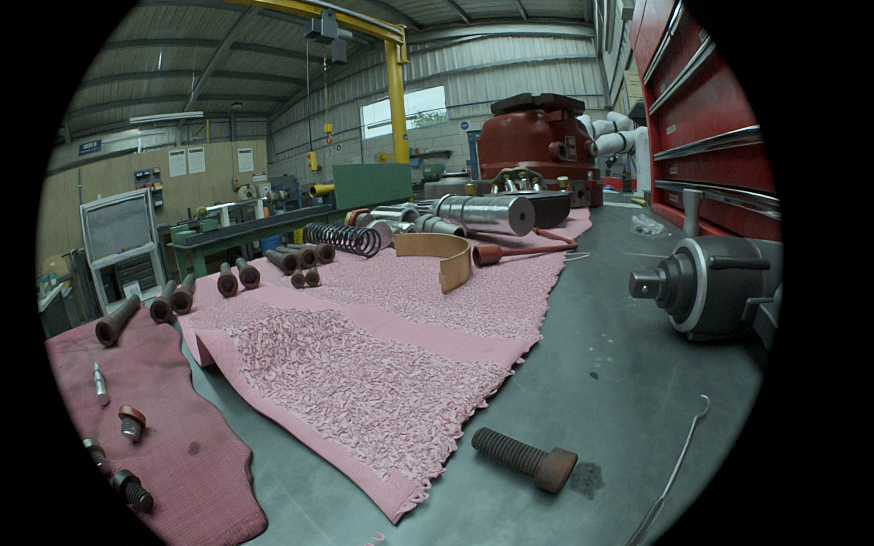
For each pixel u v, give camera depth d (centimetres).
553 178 61.2
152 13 188.1
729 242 8.4
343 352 13.9
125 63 248.8
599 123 114.1
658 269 11.5
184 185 354.1
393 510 5.8
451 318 16.9
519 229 30.0
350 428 9.1
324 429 9.0
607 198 94.8
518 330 14.6
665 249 26.3
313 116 700.0
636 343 11.7
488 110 467.0
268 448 8.2
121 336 15.0
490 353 12.8
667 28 22.2
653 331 12.3
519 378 11.5
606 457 6.3
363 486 6.6
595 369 10.8
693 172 32.5
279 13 351.3
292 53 501.2
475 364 12.2
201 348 11.5
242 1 138.0
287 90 691.5
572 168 61.8
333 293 23.0
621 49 176.8
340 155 679.9
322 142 700.8
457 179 55.1
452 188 52.6
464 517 5.6
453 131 514.6
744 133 12.0
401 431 8.9
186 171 353.1
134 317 18.6
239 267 28.5
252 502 5.6
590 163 65.7
